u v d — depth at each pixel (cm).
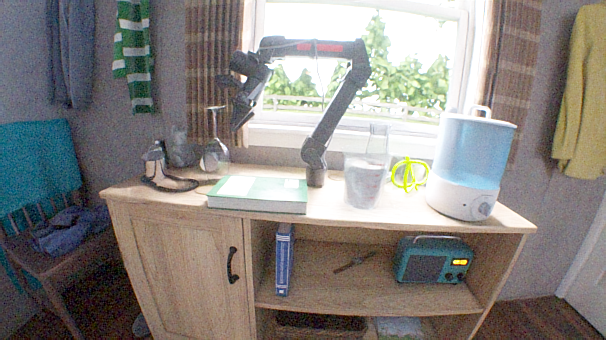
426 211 55.8
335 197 62.0
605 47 55.3
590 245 85.9
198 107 75.3
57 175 81.6
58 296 56.1
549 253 93.8
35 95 74.7
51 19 61.5
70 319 59.2
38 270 51.9
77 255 63.1
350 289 69.8
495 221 50.8
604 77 59.6
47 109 81.6
